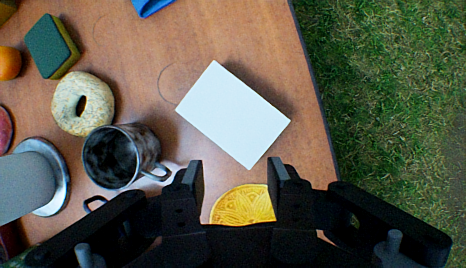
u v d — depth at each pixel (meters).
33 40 0.386
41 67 0.388
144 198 0.116
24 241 0.460
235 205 0.403
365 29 1.054
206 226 0.096
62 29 0.397
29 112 0.432
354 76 1.076
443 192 1.073
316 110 0.383
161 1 0.384
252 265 0.074
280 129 0.345
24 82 0.429
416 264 0.075
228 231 0.091
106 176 0.367
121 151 0.414
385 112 1.075
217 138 0.354
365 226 0.097
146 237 0.116
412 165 1.080
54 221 0.445
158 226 0.117
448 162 1.060
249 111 0.347
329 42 1.075
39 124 0.431
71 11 0.408
